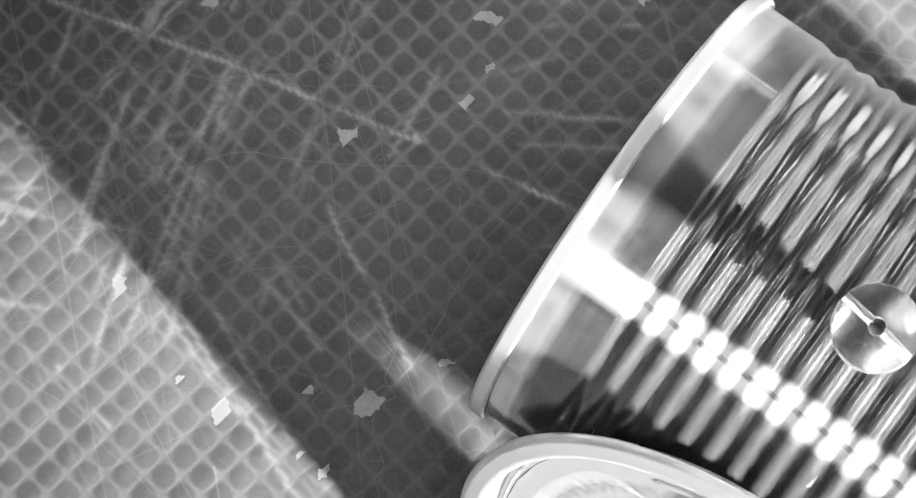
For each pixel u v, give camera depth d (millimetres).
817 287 363
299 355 448
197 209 453
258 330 449
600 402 376
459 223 452
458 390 446
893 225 367
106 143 456
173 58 459
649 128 367
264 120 457
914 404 360
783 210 366
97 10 461
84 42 460
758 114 372
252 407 446
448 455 444
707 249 365
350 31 460
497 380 387
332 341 448
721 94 372
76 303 450
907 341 344
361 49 459
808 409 363
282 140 456
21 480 444
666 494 378
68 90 458
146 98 458
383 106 457
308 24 460
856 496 363
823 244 365
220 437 445
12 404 446
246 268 451
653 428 373
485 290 450
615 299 368
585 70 458
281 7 461
